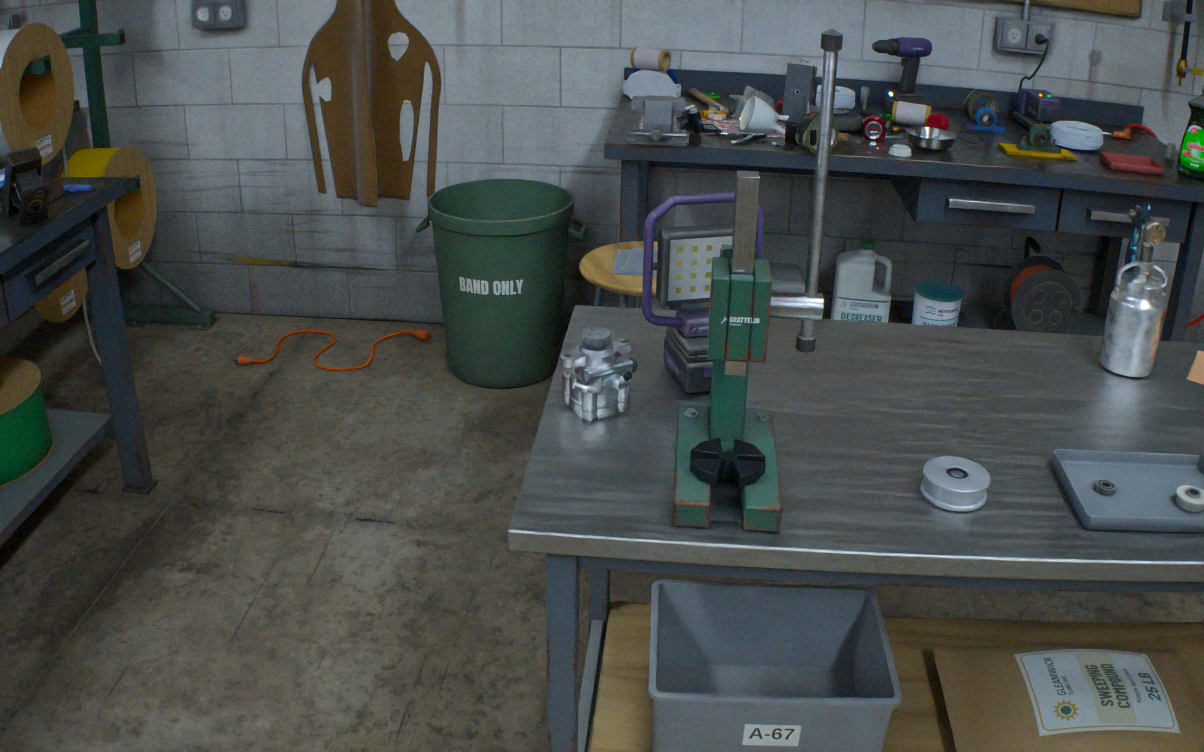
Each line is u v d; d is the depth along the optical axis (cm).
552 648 137.6
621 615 205.1
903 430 148.3
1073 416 152.1
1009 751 161.2
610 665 192.0
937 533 125.1
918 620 202.7
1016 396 158.0
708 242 152.0
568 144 365.9
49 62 287.4
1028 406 155.0
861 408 154.3
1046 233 358.6
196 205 390.3
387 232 386.6
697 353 155.7
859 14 336.3
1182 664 179.9
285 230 390.6
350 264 393.5
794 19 339.6
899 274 371.6
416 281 393.4
